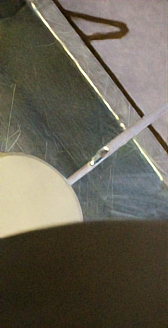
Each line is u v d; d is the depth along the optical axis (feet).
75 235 0.218
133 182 1.429
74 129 1.471
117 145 1.061
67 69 1.418
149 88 1.477
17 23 1.451
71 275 0.193
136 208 1.452
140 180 1.416
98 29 1.496
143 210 1.442
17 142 1.464
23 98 1.521
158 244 0.210
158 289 0.183
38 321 0.173
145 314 0.171
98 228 0.221
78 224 0.226
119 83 1.519
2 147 1.440
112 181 1.463
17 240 0.222
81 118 1.447
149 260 0.199
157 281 0.188
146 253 0.204
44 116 1.509
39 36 1.429
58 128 1.497
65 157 1.510
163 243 0.211
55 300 0.181
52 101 1.477
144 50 1.446
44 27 1.412
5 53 1.506
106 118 1.406
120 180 1.448
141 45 1.446
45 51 1.435
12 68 1.511
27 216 0.973
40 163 1.022
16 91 1.520
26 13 1.425
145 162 1.391
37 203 0.990
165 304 0.176
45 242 0.216
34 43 1.444
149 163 1.388
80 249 0.208
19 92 1.523
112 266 0.196
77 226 0.224
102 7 1.467
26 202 0.982
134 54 1.466
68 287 0.187
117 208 1.484
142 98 1.498
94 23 1.496
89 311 0.174
